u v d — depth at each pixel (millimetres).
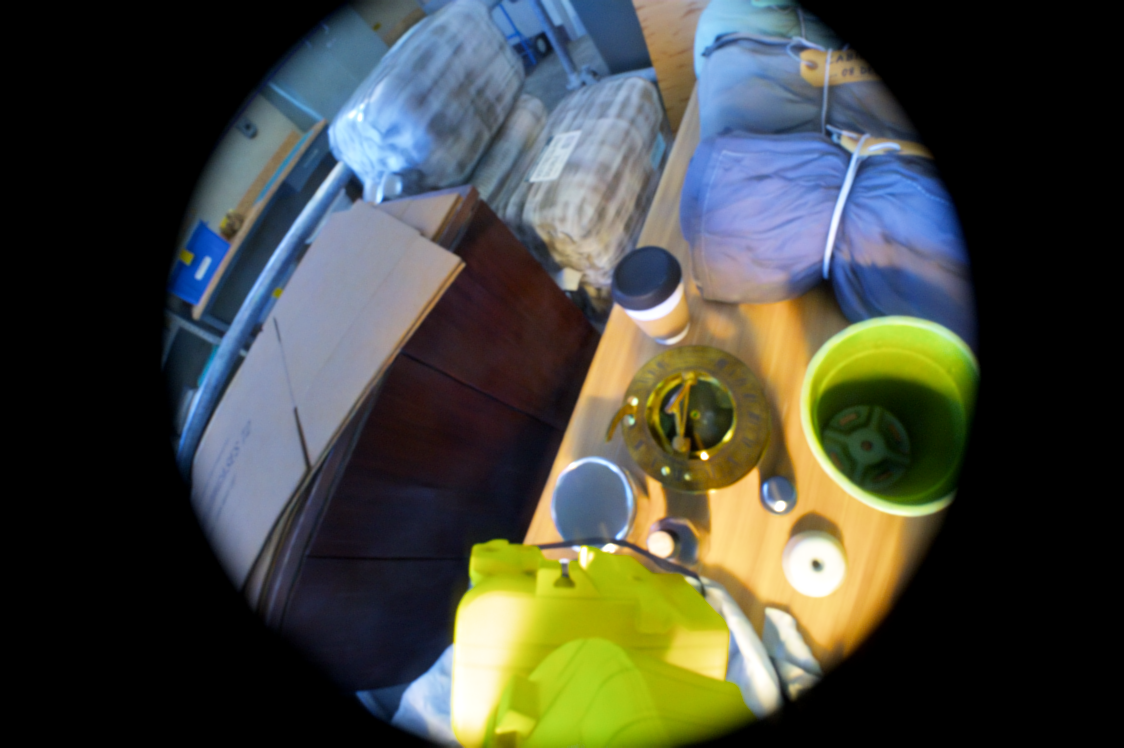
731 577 275
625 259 331
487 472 678
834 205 250
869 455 257
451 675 296
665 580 102
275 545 408
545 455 826
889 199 218
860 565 234
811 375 212
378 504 500
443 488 596
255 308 898
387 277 519
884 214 227
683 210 361
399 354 496
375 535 501
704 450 296
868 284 266
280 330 676
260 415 565
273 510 417
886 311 269
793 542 259
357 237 661
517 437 734
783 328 339
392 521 523
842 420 283
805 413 205
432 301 439
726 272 343
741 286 344
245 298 2569
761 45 341
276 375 594
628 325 427
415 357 519
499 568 89
